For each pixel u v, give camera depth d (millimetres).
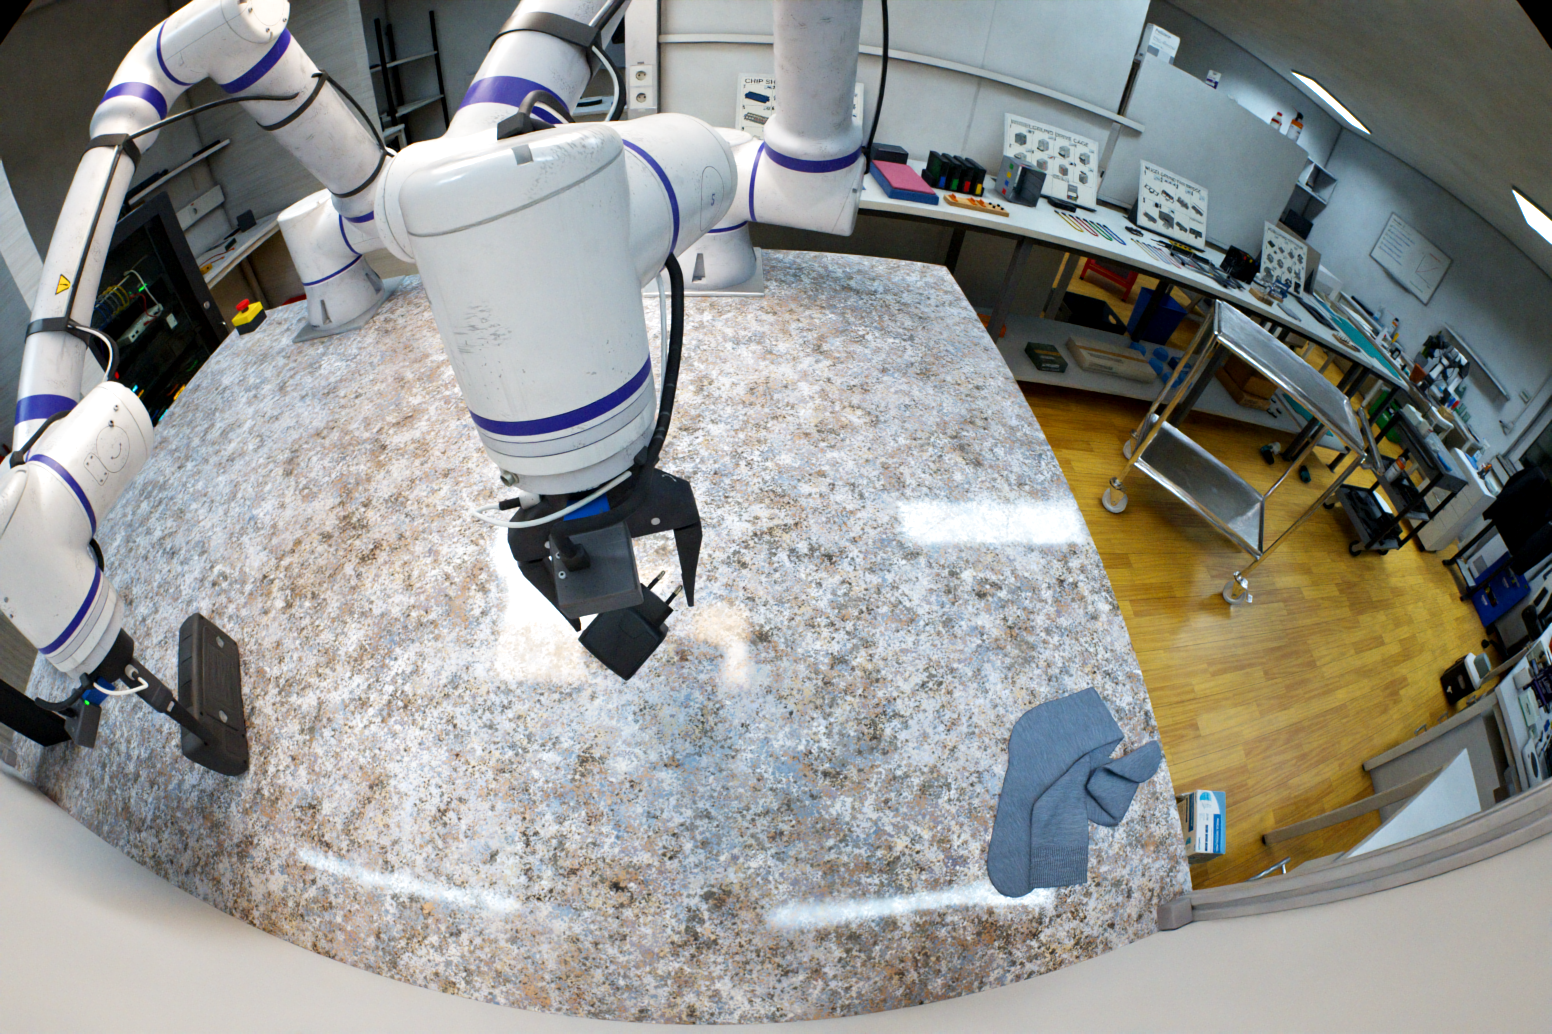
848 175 727
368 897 352
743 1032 316
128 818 297
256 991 161
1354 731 1317
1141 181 1598
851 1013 349
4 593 108
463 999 312
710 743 490
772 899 409
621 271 207
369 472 649
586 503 283
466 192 144
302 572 545
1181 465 1700
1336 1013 86
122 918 130
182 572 514
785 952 381
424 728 462
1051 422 2133
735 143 734
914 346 891
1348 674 1475
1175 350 2381
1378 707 1375
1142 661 1491
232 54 221
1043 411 2172
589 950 366
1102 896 406
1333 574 1806
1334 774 1220
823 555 622
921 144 1680
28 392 154
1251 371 2223
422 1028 219
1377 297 2867
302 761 414
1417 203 1925
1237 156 1442
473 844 406
